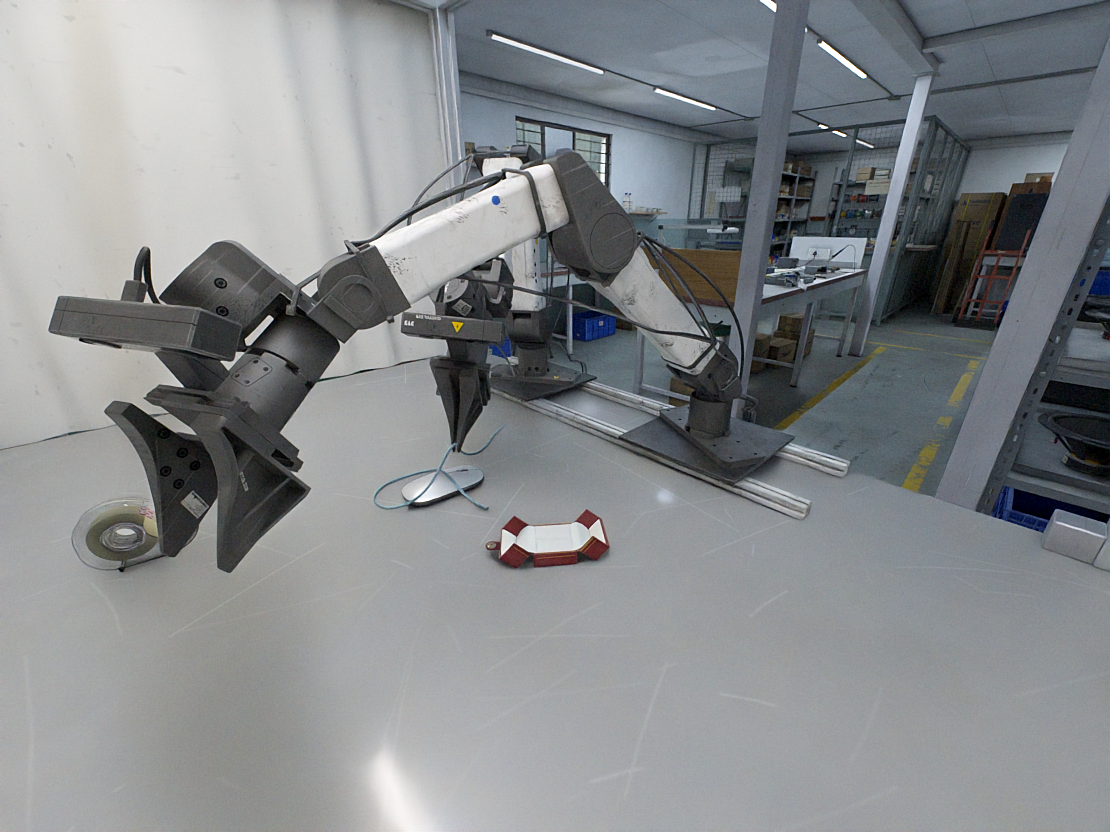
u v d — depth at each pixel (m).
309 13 0.861
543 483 0.640
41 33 0.658
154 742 0.323
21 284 0.710
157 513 0.348
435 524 0.555
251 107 0.846
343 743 0.322
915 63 3.293
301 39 0.867
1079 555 0.491
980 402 1.321
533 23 2.793
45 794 0.294
